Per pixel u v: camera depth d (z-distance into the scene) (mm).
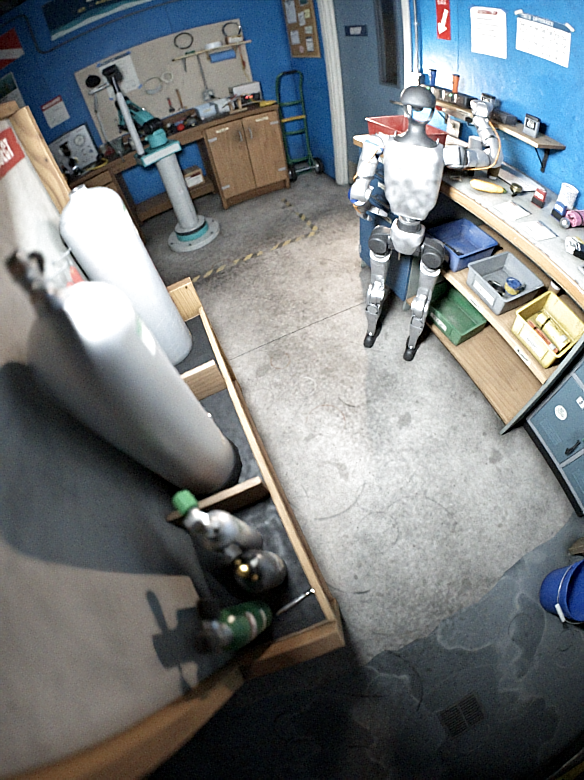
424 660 947
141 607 423
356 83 1829
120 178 2492
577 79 481
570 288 707
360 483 1413
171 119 2346
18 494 295
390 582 1164
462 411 1501
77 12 1049
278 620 664
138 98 2038
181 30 1638
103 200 625
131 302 842
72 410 405
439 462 1394
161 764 743
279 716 900
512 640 886
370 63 1552
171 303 983
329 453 1510
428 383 1613
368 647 1030
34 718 123
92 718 184
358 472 1441
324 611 641
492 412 1466
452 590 1088
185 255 2545
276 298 2091
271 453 1554
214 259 2437
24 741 91
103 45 1465
